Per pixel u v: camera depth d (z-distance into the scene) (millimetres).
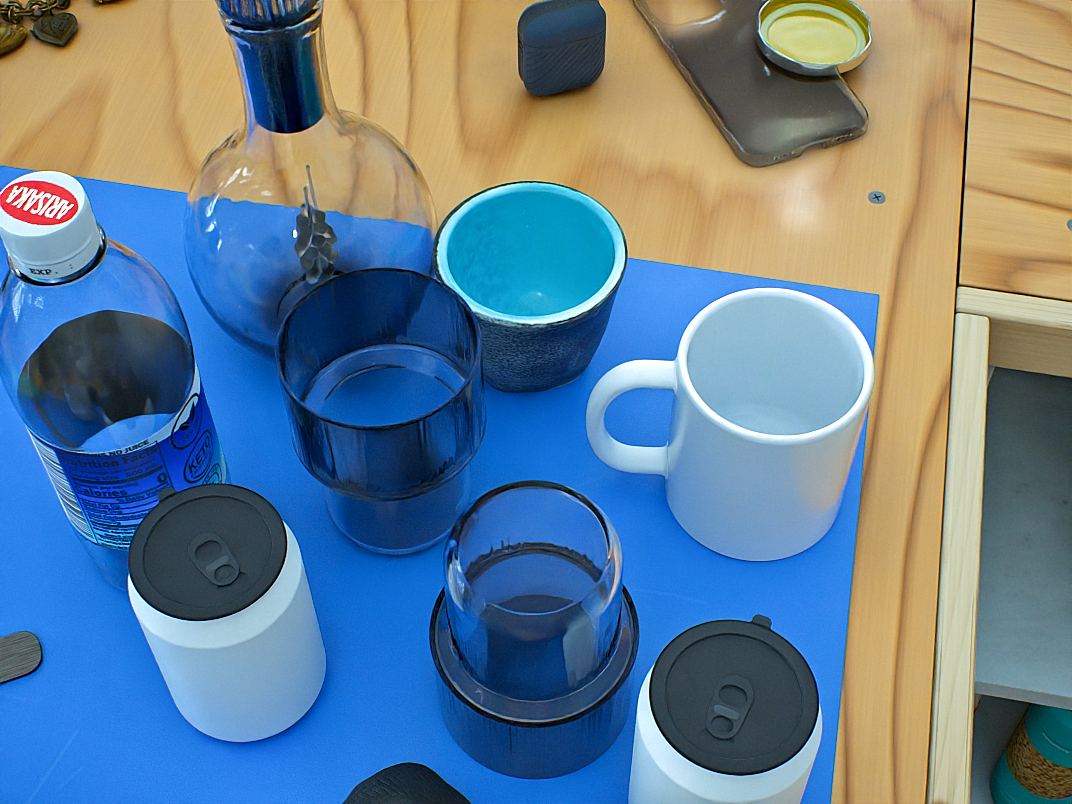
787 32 898
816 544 709
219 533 591
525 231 761
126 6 934
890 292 797
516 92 887
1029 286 799
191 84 894
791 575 700
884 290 798
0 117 879
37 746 655
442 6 932
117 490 619
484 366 738
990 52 903
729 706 546
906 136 863
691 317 788
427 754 651
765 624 564
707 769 532
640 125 870
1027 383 1279
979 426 747
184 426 616
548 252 769
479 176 848
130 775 647
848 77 892
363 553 709
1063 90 884
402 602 694
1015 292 798
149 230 827
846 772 645
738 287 799
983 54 902
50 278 545
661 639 682
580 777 645
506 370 731
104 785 645
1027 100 879
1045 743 1324
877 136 863
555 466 736
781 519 675
